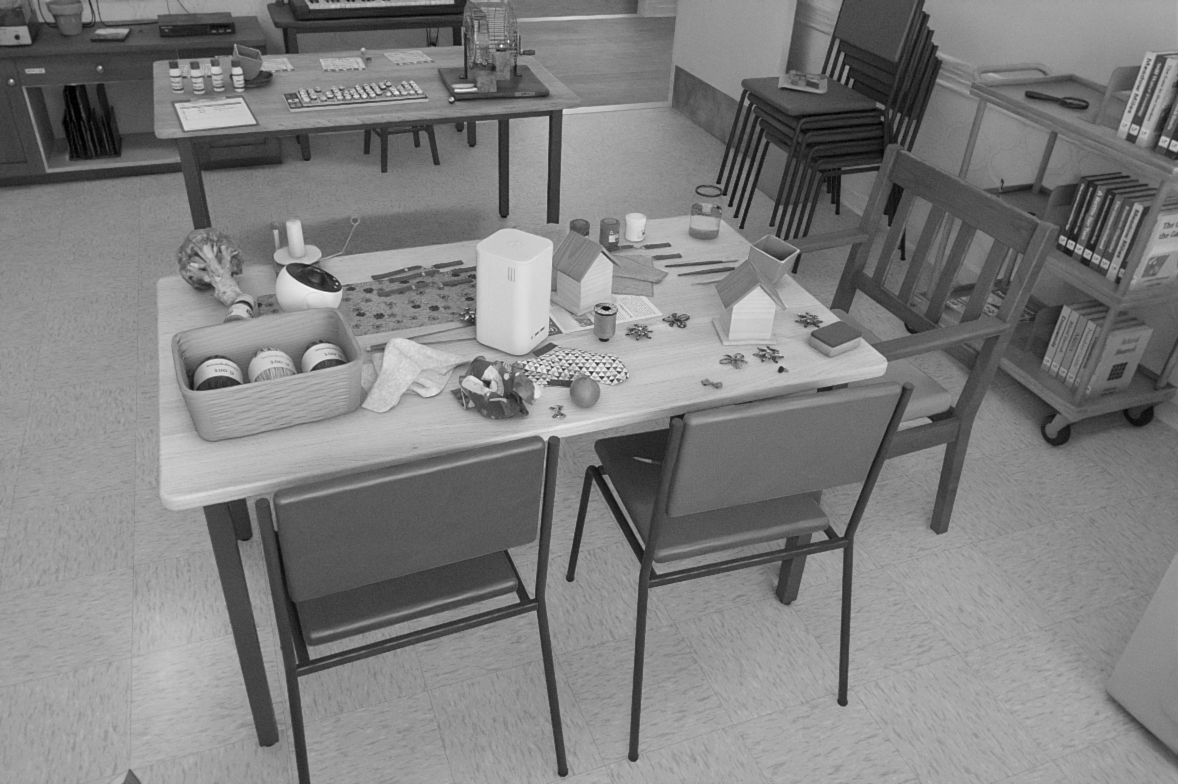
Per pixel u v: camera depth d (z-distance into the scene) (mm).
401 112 3120
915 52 3551
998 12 3517
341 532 1437
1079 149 3279
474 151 4937
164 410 1689
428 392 1755
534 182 4619
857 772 1982
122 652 2152
